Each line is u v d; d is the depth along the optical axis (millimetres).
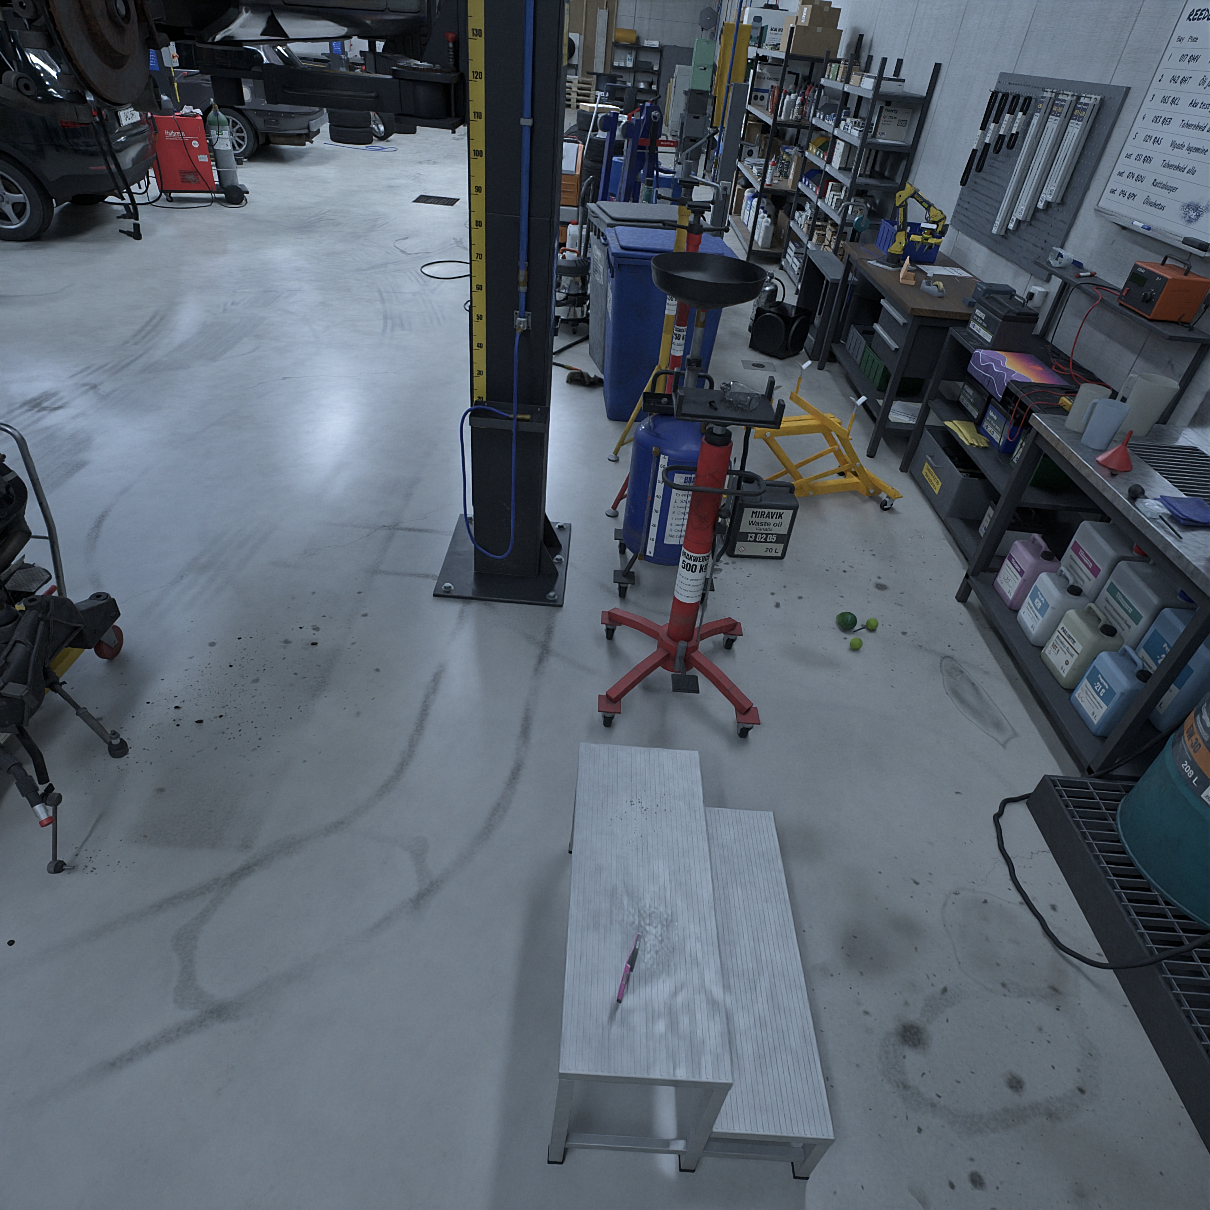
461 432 2832
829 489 4180
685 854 1778
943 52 5694
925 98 5860
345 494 3805
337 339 5516
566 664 2941
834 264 6069
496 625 3092
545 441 3046
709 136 5505
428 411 4674
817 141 7553
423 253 7642
